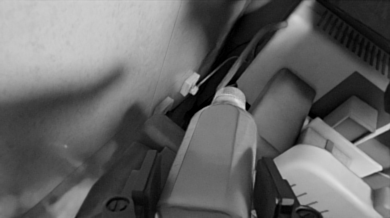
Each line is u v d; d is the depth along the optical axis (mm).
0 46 278
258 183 143
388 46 873
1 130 359
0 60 289
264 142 450
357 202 343
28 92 357
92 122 589
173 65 829
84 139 610
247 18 1272
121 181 508
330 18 846
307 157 359
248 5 1221
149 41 574
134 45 528
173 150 529
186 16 664
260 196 137
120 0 400
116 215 98
